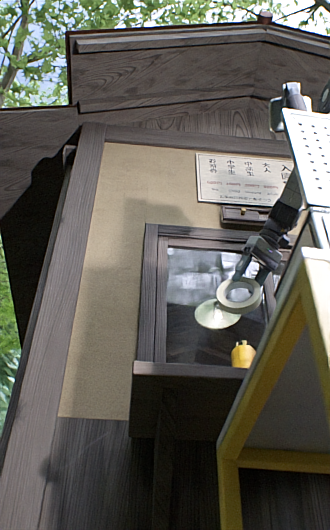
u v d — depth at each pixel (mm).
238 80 2207
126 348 1344
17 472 1081
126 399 1244
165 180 1853
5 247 2367
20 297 2615
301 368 718
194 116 2195
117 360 1316
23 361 1365
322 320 510
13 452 1109
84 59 1904
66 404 1220
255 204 1790
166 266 1550
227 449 831
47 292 1420
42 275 1577
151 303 1434
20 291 2586
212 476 1136
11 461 1096
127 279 1509
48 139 2047
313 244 800
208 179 1863
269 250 1419
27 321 2753
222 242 1648
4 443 1210
